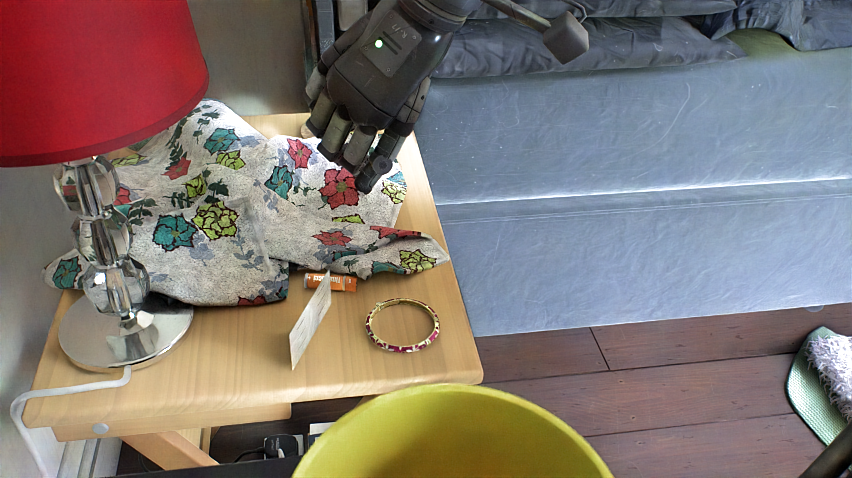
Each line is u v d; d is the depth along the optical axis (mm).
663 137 1140
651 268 1307
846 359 1361
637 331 1487
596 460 182
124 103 440
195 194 737
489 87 1044
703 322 1514
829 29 1072
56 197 1065
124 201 733
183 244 684
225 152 754
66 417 576
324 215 778
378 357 632
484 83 1043
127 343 615
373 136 584
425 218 792
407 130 590
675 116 1119
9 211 897
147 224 680
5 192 890
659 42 992
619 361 1420
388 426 200
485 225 1188
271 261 708
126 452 1221
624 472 1225
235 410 622
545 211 1195
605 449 1259
